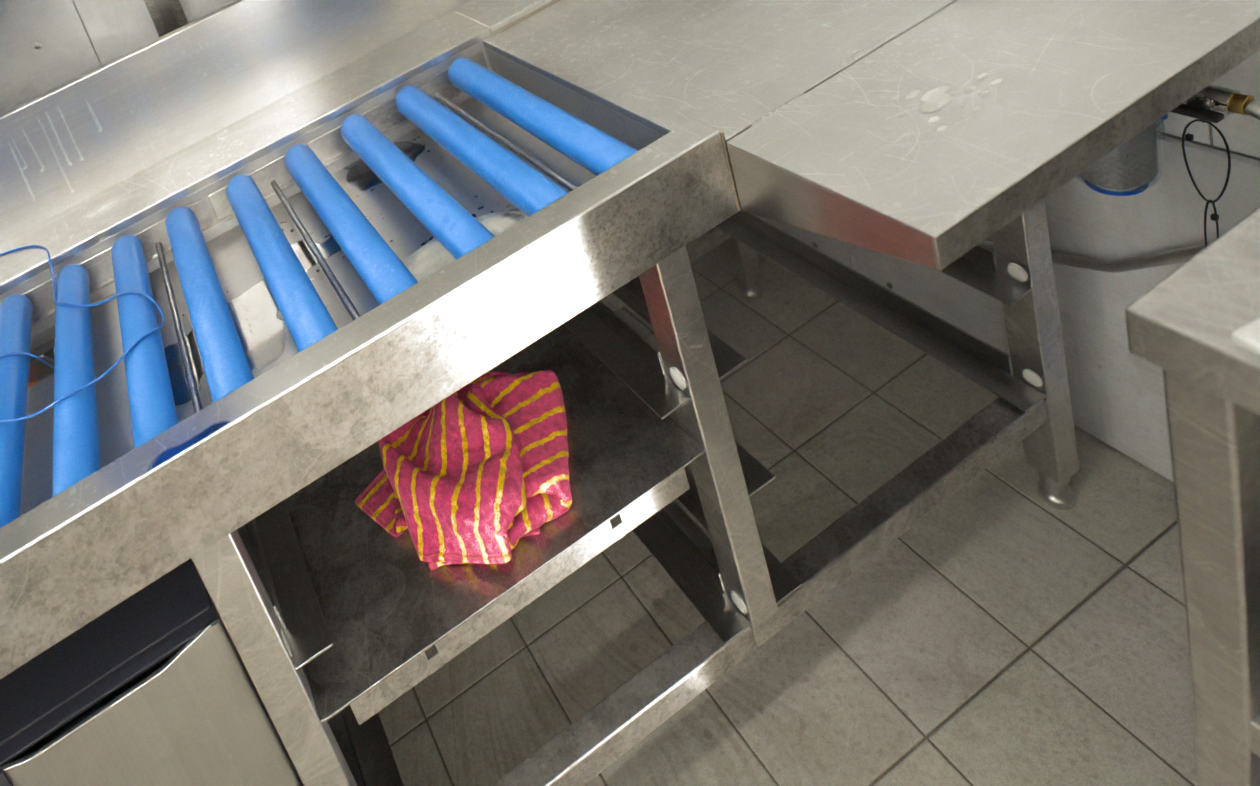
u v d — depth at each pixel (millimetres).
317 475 856
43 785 832
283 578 1003
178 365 1101
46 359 1227
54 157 1425
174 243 1237
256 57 1509
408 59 1476
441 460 1105
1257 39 821
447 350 881
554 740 1089
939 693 1168
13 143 1400
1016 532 1306
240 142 1423
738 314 1881
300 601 968
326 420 849
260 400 831
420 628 967
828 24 1094
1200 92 965
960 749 1110
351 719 1193
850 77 971
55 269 1299
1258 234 629
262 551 1030
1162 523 1250
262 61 1514
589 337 1166
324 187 1209
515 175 1056
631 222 931
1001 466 1397
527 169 1058
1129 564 1221
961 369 1322
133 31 1611
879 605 1285
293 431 839
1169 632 1139
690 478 1327
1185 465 634
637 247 939
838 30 1072
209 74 1487
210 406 850
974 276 1244
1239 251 622
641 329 1948
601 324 1179
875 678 1208
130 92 1448
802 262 1637
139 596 945
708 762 1192
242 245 1317
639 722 1082
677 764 1203
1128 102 778
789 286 1898
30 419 1113
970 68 905
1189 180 1096
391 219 1227
